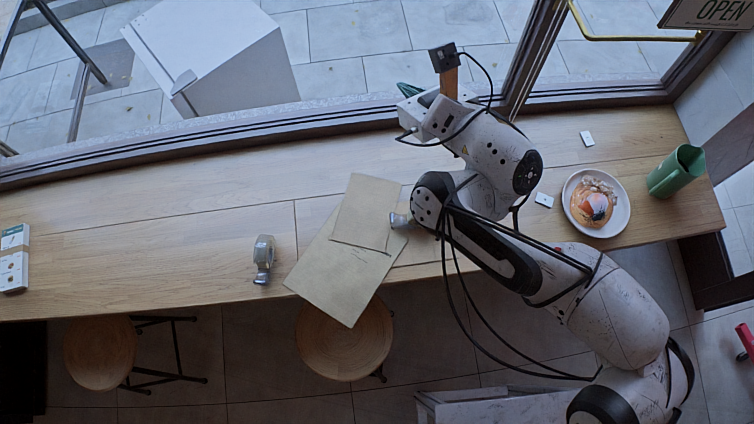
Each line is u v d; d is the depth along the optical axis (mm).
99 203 1208
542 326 1840
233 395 1778
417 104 764
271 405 1760
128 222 1183
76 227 1183
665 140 1224
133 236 1166
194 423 1735
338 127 1222
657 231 1120
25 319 1084
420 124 728
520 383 1758
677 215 1134
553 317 1852
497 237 567
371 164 1220
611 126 1245
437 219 635
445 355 1815
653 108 1268
